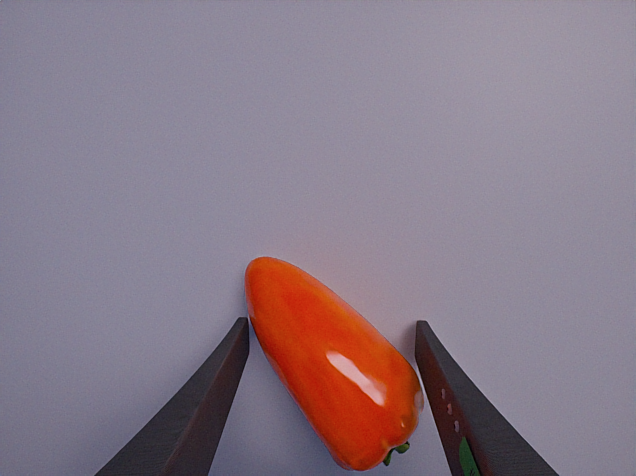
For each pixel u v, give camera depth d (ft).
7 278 0.641
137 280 0.601
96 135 0.587
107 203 0.596
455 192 0.510
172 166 0.572
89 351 0.629
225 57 0.542
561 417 0.517
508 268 0.509
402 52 0.503
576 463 0.520
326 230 0.543
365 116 0.519
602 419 0.509
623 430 0.506
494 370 0.525
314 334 0.449
